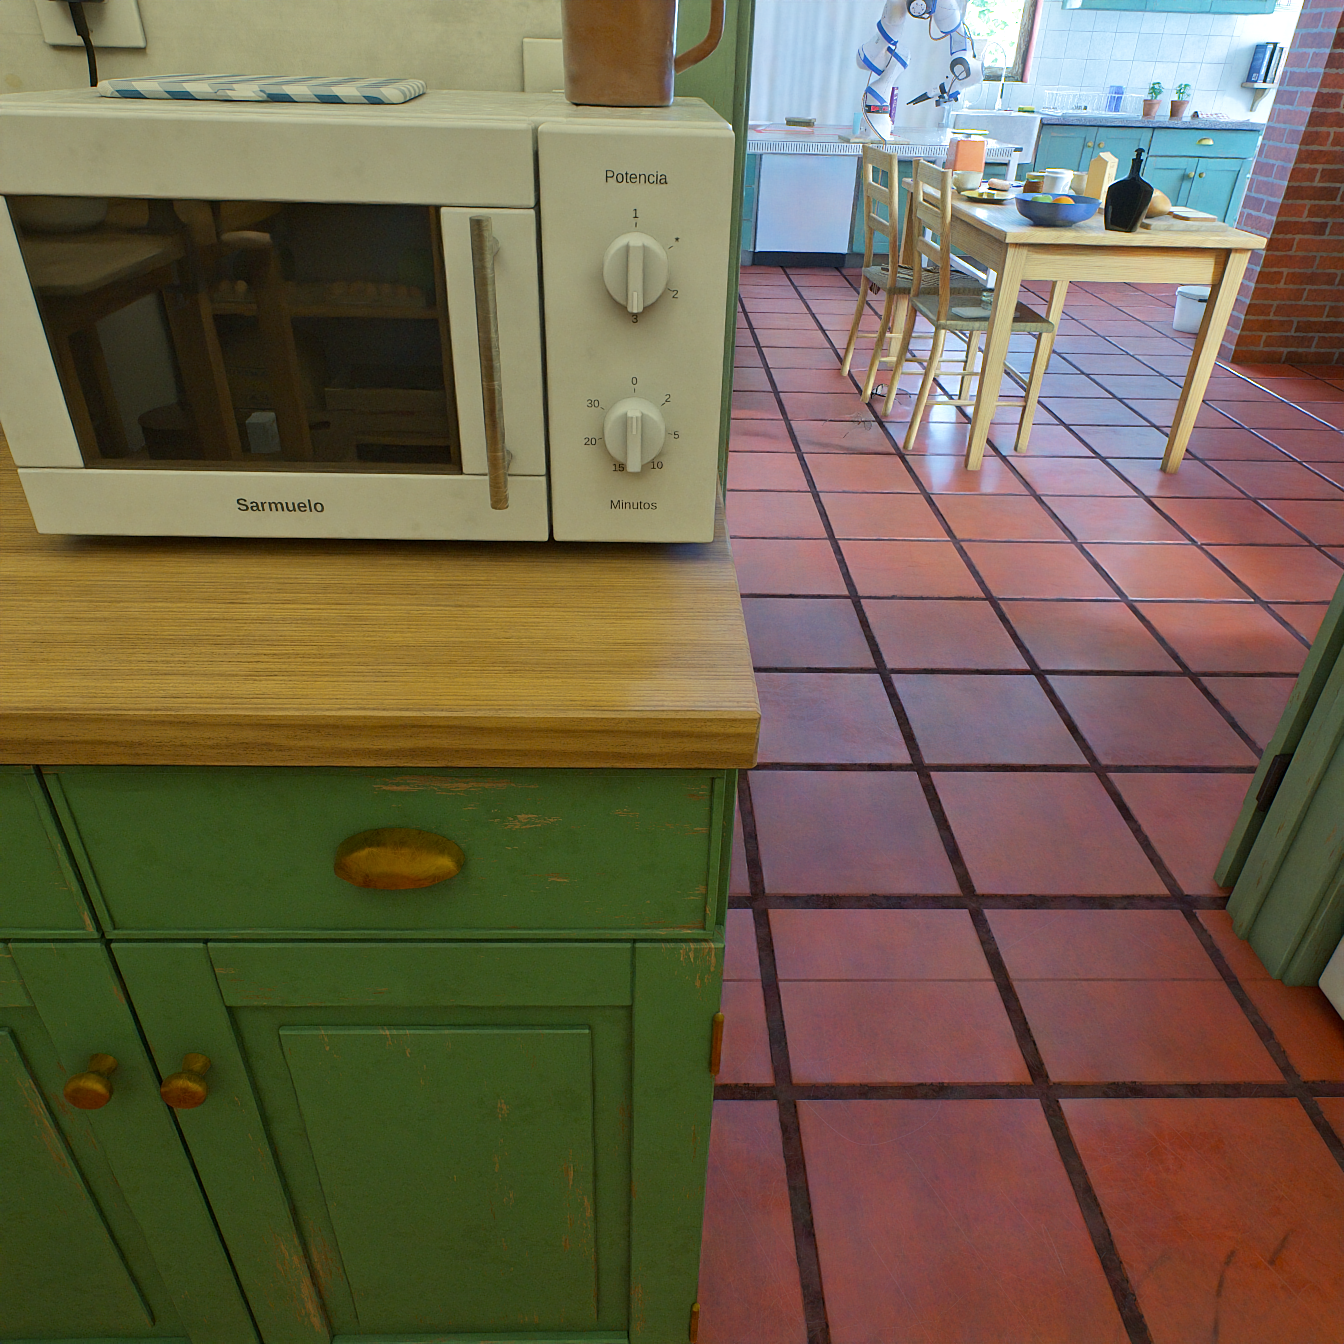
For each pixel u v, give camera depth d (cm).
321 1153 78.3
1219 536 298.3
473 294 59.8
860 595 260.2
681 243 58.5
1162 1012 148.6
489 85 88.6
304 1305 90.0
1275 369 463.0
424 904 64.3
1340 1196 125.2
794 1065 139.2
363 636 59.9
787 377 430.1
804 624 245.9
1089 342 497.4
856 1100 134.8
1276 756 154.5
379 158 55.8
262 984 67.5
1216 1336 111.0
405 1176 80.3
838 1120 132.2
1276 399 421.7
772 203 621.1
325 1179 80.2
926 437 367.9
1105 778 197.1
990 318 317.5
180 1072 69.1
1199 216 313.4
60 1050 70.6
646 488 66.6
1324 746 141.7
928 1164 127.3
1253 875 159.5
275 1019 70.7
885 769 197.7
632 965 67.6
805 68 570.7
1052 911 165.6
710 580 67.4
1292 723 152.0
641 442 62.6
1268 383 442.4
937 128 581.5
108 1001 68.0
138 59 86.9
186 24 85.7
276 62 87.3
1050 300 438.8
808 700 217.2
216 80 67.0
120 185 56.2
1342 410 410.7
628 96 68.0
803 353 464.7
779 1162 127.0
